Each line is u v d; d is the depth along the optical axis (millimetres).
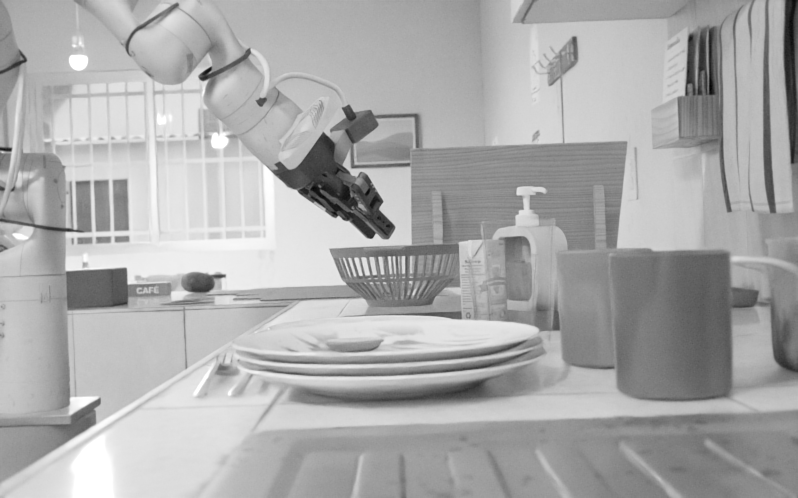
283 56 5475
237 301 1901
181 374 841
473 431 533
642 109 2014
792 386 663
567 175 1856
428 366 630
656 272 621
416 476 450
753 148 1161
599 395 657
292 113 1058
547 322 1196
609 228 1914
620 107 2207
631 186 2102
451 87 5466
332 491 429
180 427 599
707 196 1617
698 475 420
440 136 5465
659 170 1903
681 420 541
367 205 1094
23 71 1126
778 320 738
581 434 524
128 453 529
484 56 5320
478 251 1227
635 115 2074
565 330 804
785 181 1117
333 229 5466
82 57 3939
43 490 454
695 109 1541
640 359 630
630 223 2154
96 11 990
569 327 798
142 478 470
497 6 4601
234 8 5479
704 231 1639
